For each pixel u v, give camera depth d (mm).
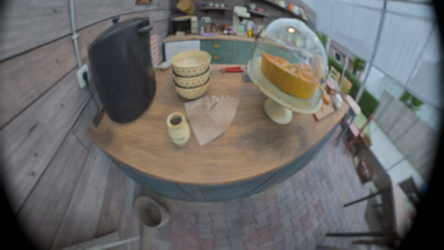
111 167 325
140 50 299
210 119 351
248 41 1651
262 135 324
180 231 376
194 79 372
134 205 334
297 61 1876
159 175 205
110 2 302
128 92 277
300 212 333
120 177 378
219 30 2105
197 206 666
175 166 237
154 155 249
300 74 247
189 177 219
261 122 368
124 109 277
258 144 299
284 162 233
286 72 243
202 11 1911
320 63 601
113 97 236
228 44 1681
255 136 323
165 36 1715
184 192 382
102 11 257
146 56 345
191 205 666
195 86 393
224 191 383
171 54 1635
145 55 336
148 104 380
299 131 312
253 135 327
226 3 1858
